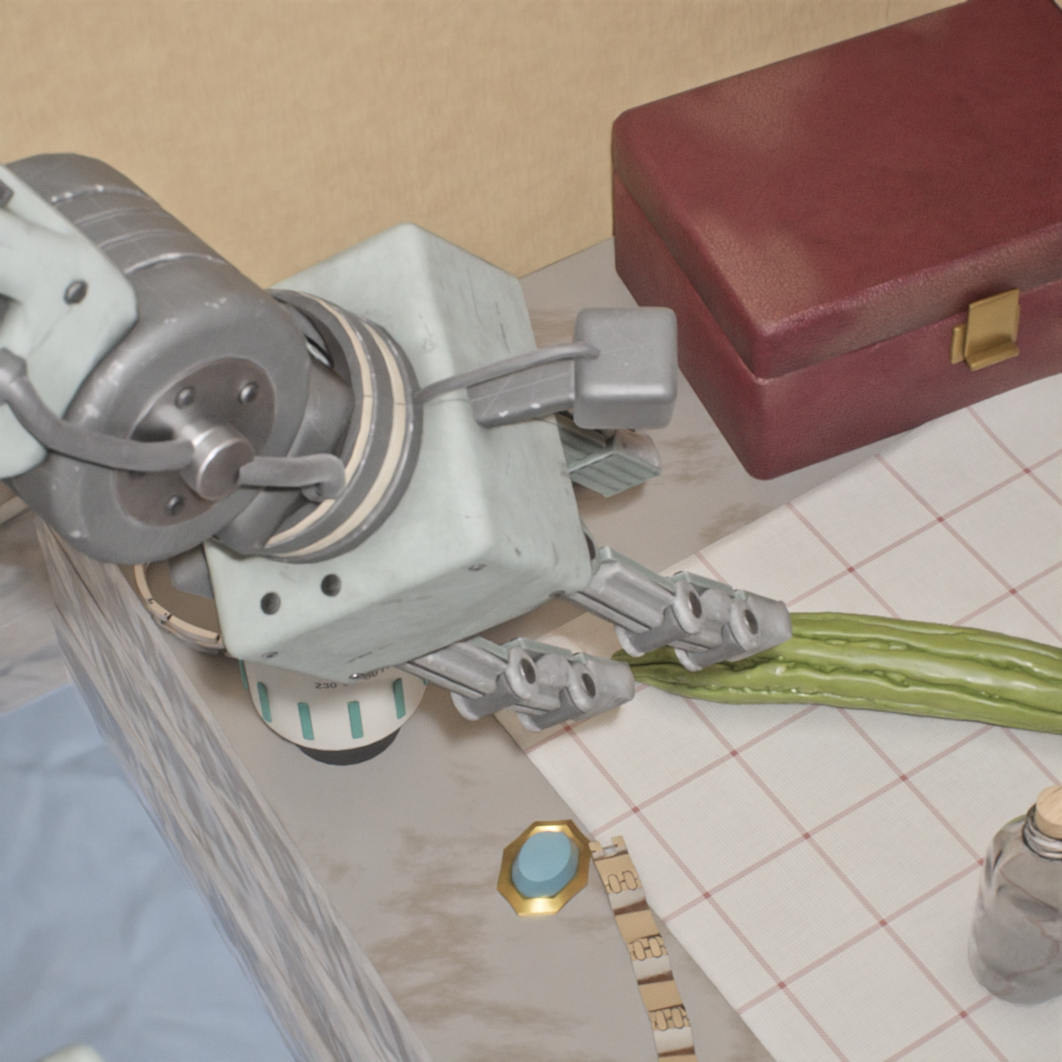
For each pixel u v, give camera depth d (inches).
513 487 26.05
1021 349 43.15
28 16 38.22
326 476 23.84
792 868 38.43
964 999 37.00
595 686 31.27
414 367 25.90
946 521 42.40
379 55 42.25
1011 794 39.10
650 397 25.05
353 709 37.93
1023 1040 36.57
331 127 42.75
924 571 41.78
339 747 38.72
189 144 41.43
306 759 39.95
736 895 38.17
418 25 42.25
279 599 26.19
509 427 26.47
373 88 42.66
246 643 26.35
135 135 40.74
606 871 38.31
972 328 41.87
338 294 26.51
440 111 43.78
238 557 26.54
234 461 22.64
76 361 21.54
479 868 38.64
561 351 24.82
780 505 42.74
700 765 39.62
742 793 39.28
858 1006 36.98
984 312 41.70
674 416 44.03
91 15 38.79
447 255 26.68
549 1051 36.73
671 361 25.13
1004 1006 36.91
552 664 30.64
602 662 31.78
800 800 39.17
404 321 26.06
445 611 26.58
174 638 41.48
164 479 22.82
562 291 45.93
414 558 25.51
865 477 43.02
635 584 28.20
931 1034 36.67
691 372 43.89
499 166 45.38
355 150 43.37
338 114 42.64
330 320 25.47
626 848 38.59
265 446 23.58
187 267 22.51
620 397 25.04
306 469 23.33
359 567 25.80
